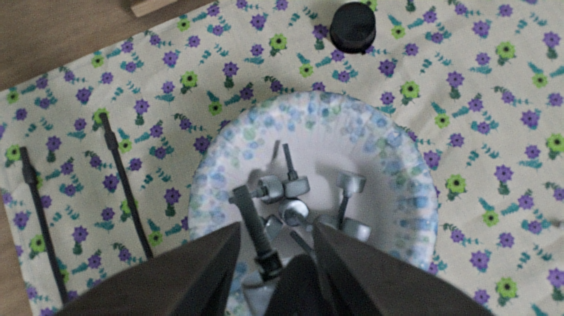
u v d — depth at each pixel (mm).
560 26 378
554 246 347
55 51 424
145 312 74
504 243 351
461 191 362
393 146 312
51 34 427
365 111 318
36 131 409
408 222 308
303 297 100
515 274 346
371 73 387
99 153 399
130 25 420
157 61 410
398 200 320
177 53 409
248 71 399
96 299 78
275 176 336
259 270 134
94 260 382
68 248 386
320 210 348
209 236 122
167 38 413
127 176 393
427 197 303
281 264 135
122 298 79
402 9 395
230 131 325
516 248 350
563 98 367
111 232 385
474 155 366
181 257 103
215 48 407
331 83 389
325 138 345
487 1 389
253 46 403
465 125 371
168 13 419
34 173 398
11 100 418
